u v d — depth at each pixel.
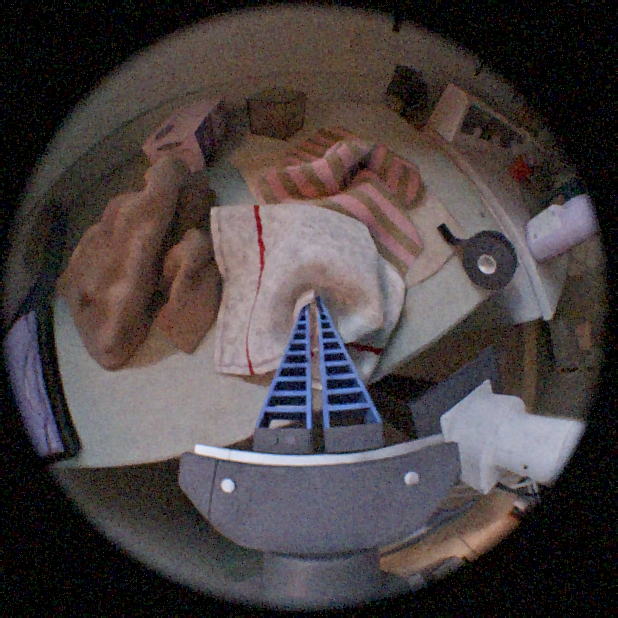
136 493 0.369
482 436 0.147
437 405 0.220
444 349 1.138
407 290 0.218
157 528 0.316
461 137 0.316
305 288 0.167
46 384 0.125
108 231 0.141
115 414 0.157
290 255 0.145
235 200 0.233
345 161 0.187
